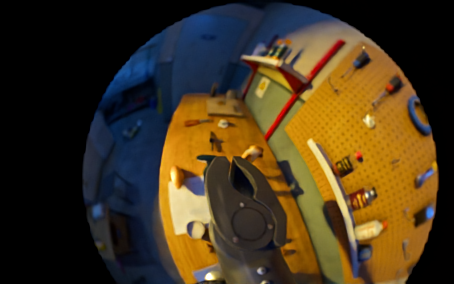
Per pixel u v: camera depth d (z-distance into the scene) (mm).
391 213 117
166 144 341
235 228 64
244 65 711
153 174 834
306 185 474
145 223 561
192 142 415
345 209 222
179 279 467
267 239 65
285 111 460
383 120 107
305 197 489
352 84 142
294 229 446
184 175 339
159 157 951
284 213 86
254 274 51
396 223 88
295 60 280
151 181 790
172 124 395
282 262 66
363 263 166
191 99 557
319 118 321
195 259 225
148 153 861
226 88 1231
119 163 463
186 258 210
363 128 185
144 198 663
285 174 591
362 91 125
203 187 358
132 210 493
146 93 776
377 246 137
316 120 335
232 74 1009
